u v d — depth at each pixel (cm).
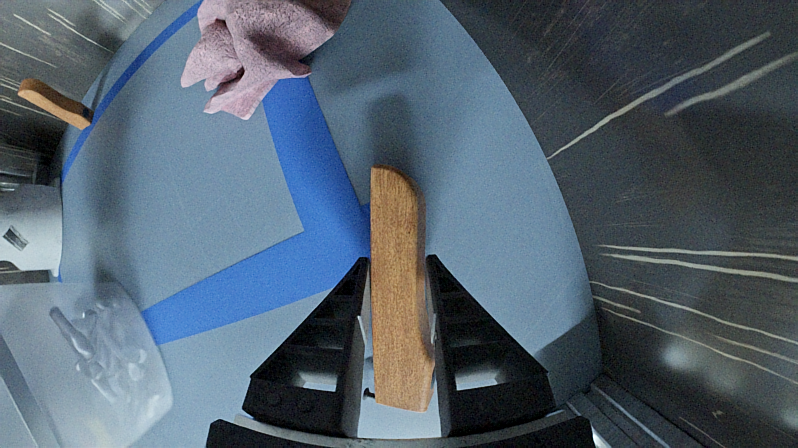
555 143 12.5
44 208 12.7
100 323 10.4
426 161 14.4
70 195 16.3
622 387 10.4
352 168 14.5
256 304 14.3
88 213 15.7
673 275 6.1
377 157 14.5
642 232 7.9
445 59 14.6
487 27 12.3
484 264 14.0
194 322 14.5
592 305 13.5
